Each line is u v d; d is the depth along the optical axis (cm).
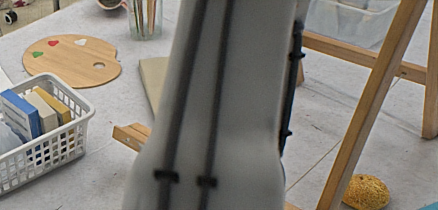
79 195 119.8
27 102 121.8
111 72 147.9
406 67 109.8
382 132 118.0
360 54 115.1
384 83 85.0
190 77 33.0
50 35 167.2
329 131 120.7
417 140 115.0
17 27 323.6
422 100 122.5
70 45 160.4
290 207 98.4
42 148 119.5
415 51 133.9
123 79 145.9
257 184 29.7
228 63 33.2
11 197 122.8
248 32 33.4
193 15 34.1
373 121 89.1
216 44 33.8
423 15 142.8
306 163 115.5
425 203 104.4
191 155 31.4
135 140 113.9
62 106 123.8
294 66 50.0
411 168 110.4
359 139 89.2
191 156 31.4
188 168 31.1
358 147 90.4
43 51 160.7
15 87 131.1
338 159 91.6
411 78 111.0
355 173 111.7
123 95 141.2
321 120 123.3
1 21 331.6
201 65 33.7
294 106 127.8
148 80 140.2
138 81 144.2
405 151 113.5
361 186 104.6
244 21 33.7
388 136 117.0
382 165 112.0
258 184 29.7
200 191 30.5
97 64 152.6
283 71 32.4
